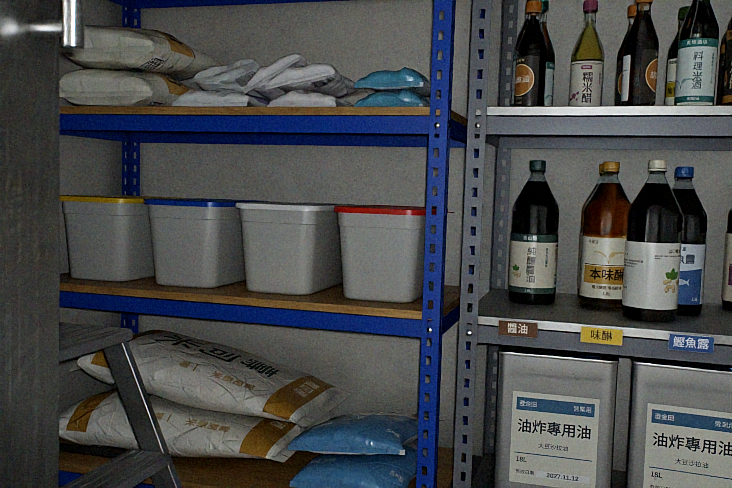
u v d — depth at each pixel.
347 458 1.709
